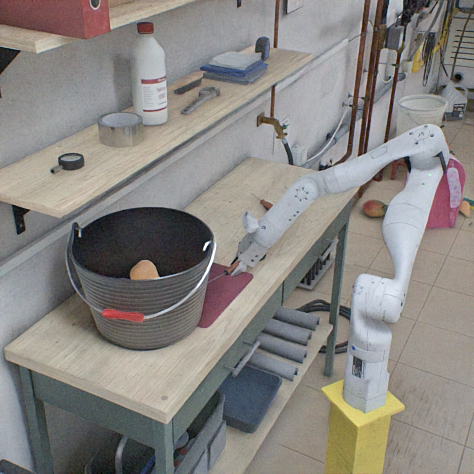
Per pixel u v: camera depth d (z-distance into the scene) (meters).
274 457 2.439
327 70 3.138
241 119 2.424
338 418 1.612
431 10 4.623
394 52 4.024
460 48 5.509
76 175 1.397
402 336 3.051
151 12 1.376
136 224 1.692
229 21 2.165
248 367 2.363
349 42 3.325
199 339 1.592
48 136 1.529
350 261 3.601
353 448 1.586
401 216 1.491
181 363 1.518
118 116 1.587
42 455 1.735
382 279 1.425
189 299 1.505
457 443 2.521
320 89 3.116
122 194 1.819
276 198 2.249
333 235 2.306
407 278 1.432
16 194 1.316
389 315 1.398
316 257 2.183
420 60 4.712
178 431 1.512
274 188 2.316
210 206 2.193
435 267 3.561
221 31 2.133
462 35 5.167
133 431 1.516
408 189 1.560
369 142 4.187
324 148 3.240
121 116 1.588
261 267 1.872
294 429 2.556
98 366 1.509
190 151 2.139
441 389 2.762
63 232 1.632
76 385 1.495
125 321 1.490
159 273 1.746
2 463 1.625
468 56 5.507
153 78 1.594
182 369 1.501
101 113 1.681
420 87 5.139
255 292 1.764
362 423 1.517
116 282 1.411
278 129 2.539
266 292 1.769
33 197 1.306
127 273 1.729
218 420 2.025
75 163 1.408
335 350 2.929
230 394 2.322
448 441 2.527
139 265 1.681
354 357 1.493
